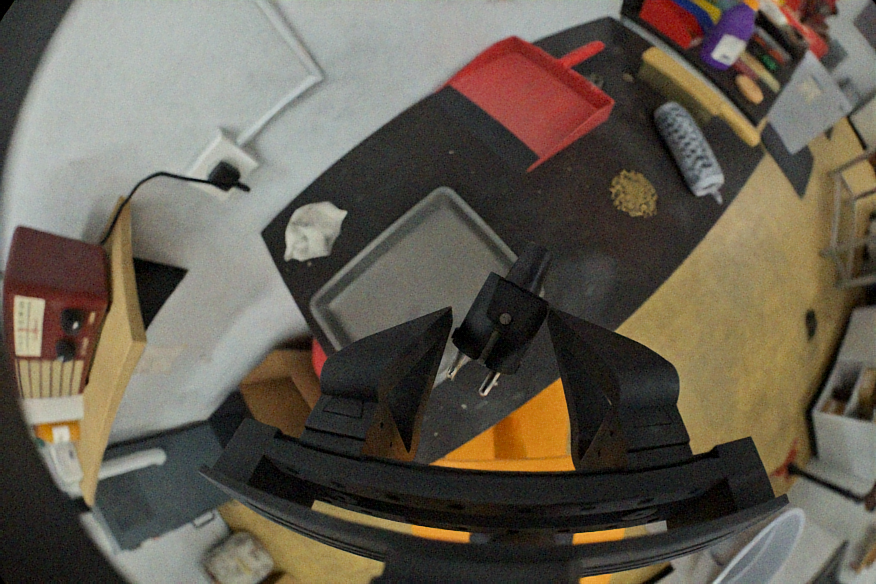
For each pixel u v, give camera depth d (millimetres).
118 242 196
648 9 361
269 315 789
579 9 394
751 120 344
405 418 104
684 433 52
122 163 189
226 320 644
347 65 322
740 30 209
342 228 450
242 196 402
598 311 373
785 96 648
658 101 382
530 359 383
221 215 398
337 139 445
